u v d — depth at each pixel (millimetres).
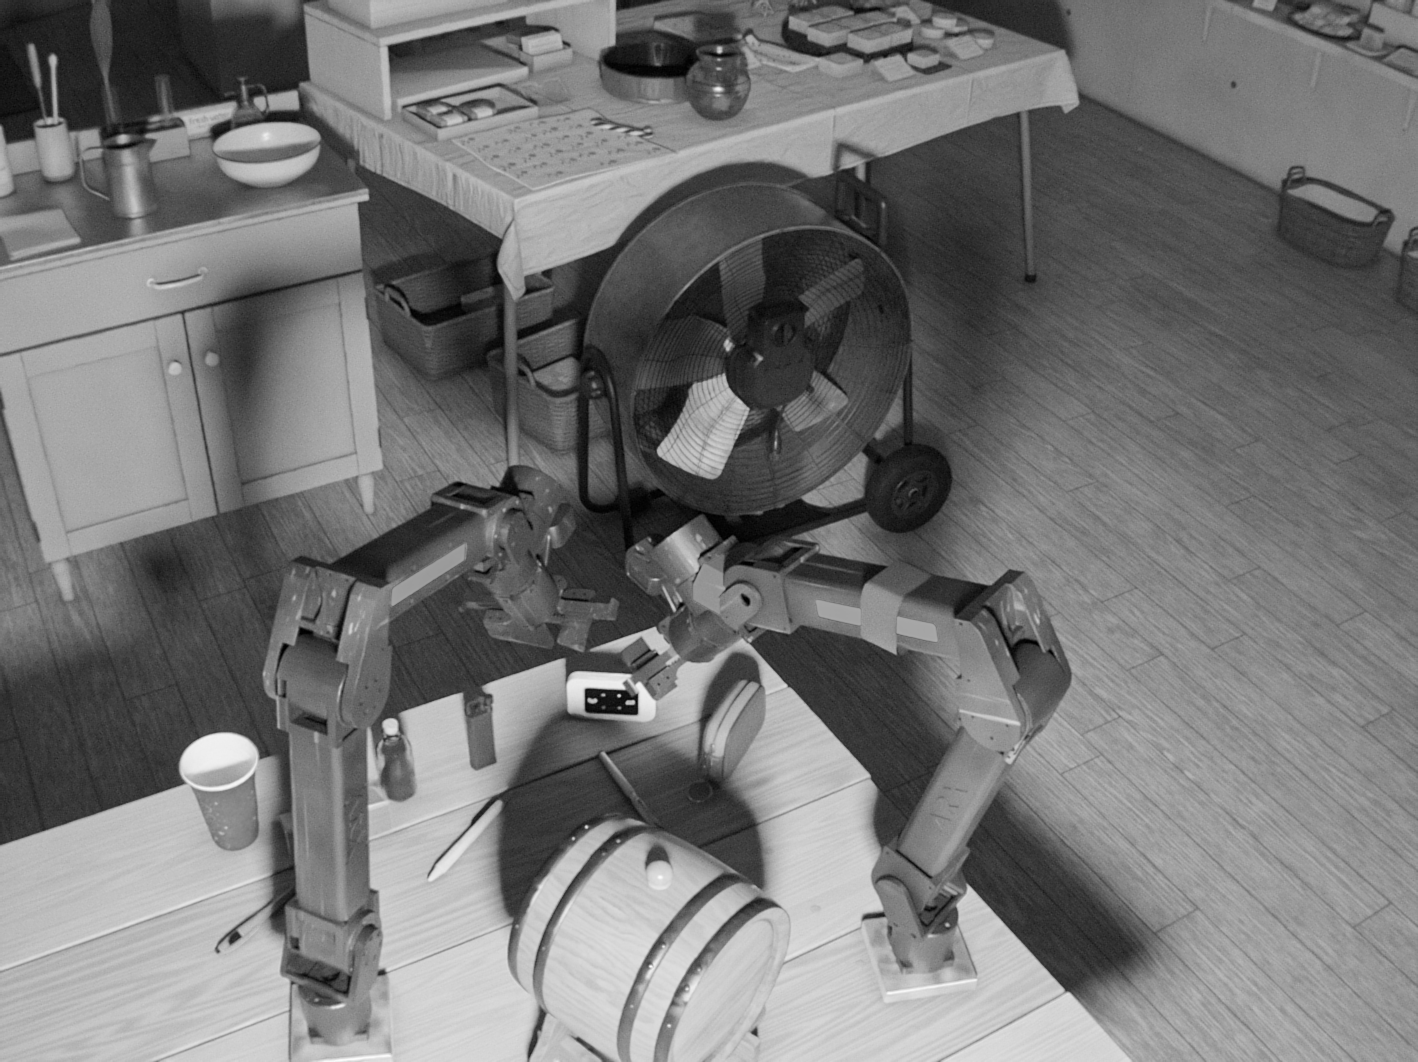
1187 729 2804
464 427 3550
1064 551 3256
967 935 1458
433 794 1578
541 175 2997
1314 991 2302
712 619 1348
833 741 1677
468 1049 1320
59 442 2723
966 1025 1369
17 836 2431
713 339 2995
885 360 3172
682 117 3307
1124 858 2530
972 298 4233
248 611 2956
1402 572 3254
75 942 1384
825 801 1600
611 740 1660
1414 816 2630
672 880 1177
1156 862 2524
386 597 1130
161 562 3070
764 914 1186
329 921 1226
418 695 2784
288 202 2711
